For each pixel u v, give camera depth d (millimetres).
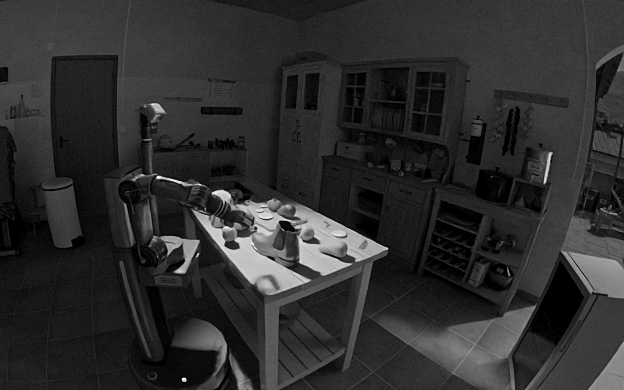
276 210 1449
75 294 1617
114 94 2864
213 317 1738
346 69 3127
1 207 1598
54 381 861
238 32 3643
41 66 2173
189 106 3533
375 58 3108
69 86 2485
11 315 1122
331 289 2203
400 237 2583
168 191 779
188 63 3353
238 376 1296
